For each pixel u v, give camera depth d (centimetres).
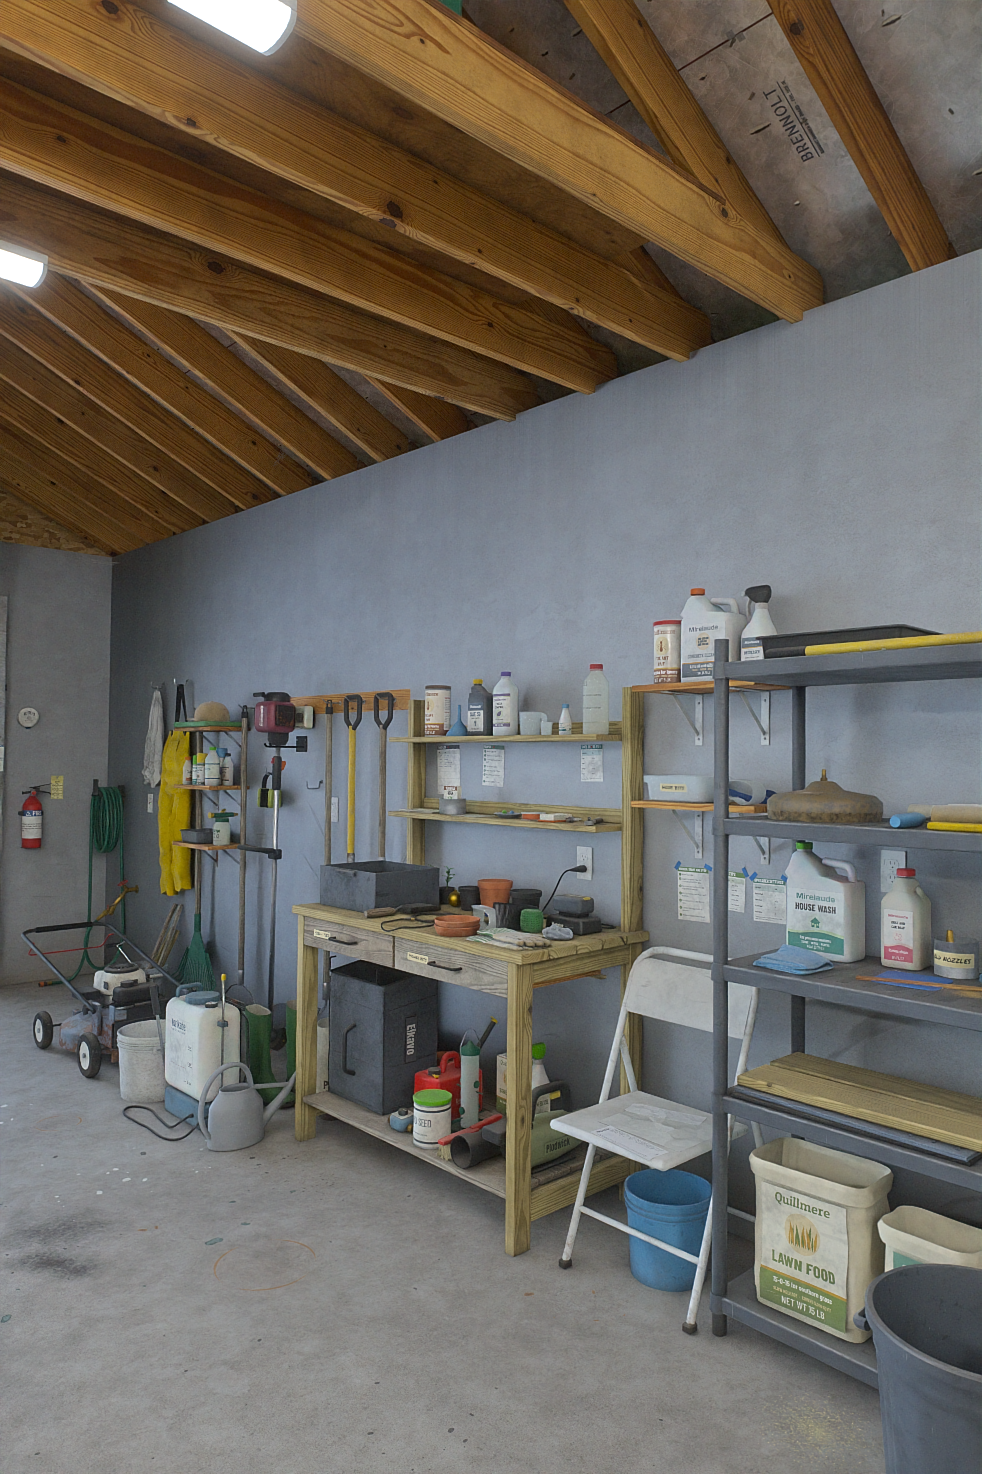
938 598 261.5
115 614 660.1
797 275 290.8
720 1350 242.3
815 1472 201.1
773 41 243.9
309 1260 283.7
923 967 246.3
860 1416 218.4
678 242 250.9
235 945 530.9
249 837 522.8
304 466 508.3
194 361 425.5
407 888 365.0
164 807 574.0
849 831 226.2
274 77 217.1
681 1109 284.5
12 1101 411.2
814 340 289.8
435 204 249.0
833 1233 231.6
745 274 271.8
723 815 251.4
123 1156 356.0
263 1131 373.9
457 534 405.3
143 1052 410.7
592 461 352.2
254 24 168.8
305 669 486.9
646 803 303.1
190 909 570.2
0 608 611.4
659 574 329.1
